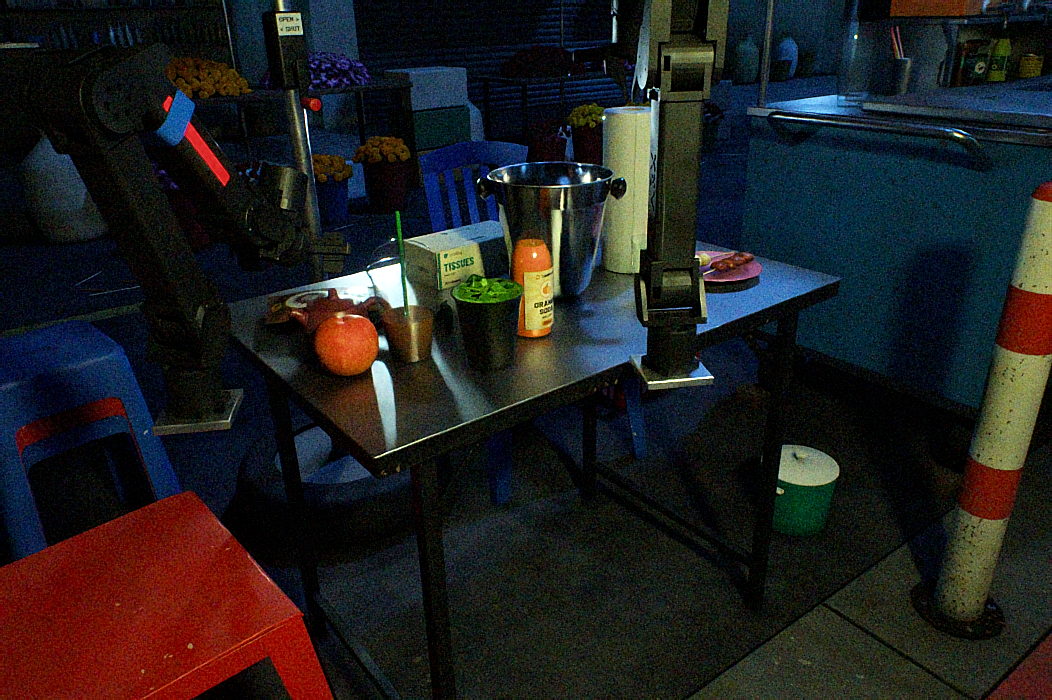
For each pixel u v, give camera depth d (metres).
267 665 1.481
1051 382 1.999
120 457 1.936
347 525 1.744
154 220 0.781
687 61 0.833
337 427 0.885
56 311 3.337
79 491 2.047
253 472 1.860
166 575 1.089
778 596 1.622
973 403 1.844
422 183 5.529
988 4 2.213
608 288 1.299
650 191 0.922
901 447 2.155
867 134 1.886
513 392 0.951
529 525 1.866
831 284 1.308
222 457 2.190
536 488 2.011
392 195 4.807
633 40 1.084
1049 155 1.581
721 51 0.834
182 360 0.861
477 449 0.990
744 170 5.867
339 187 4.541
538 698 1.395
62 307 3.383
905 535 1.798
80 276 3.793
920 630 1.525
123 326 3.154
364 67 5.069
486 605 1.617
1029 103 1.755
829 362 2.147
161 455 1.681
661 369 0.957
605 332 1.121
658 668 1.452
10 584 1.088
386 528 1.792
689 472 2.064
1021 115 1.629
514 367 1.018
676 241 0.915
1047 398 2.400
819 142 1.998
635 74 1.168
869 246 1.958
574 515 1.899
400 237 0.992
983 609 1.543
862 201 1.942
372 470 0.839
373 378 0.997
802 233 2.110
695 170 0.885
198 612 1.019
